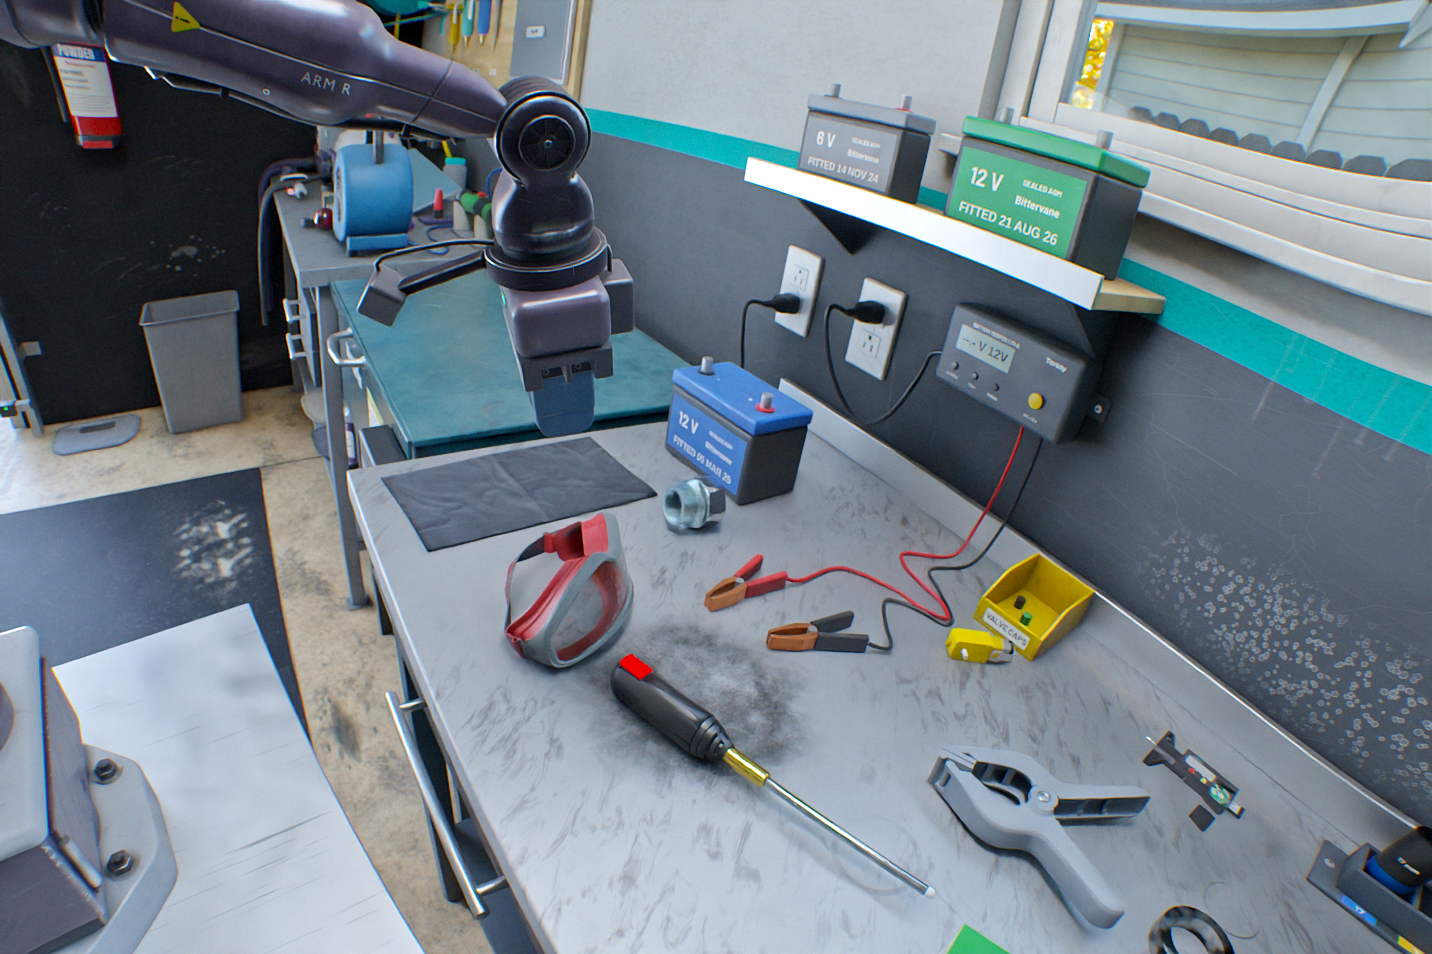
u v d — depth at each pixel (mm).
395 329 1107
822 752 519
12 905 322
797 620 649
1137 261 588
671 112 1156
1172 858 456
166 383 2257
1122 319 616
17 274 1989
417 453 840
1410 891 407
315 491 2218
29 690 383
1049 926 406
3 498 1863
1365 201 443
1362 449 452
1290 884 437
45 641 1438
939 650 640
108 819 440
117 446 2239
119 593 1639
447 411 885
